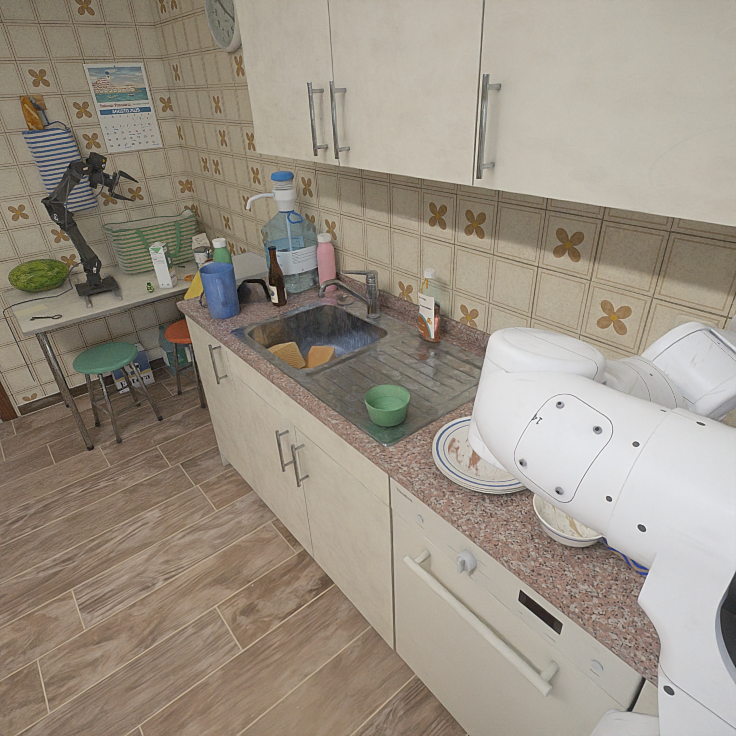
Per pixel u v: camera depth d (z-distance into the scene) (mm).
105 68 2570
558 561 873
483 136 871
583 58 738
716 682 273
